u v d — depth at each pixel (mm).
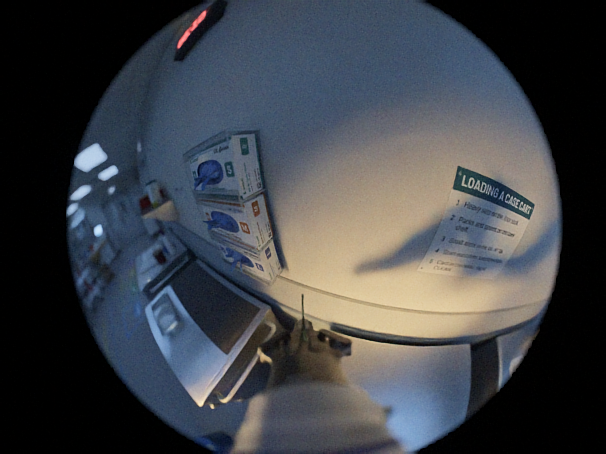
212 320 492
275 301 679
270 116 217
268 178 295
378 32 64
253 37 106
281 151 250
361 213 255
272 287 597
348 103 164
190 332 399
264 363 577
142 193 2906
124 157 1016
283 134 230
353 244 298
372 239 273
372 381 281
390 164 190
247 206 269
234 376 338
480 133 87
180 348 304
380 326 448
